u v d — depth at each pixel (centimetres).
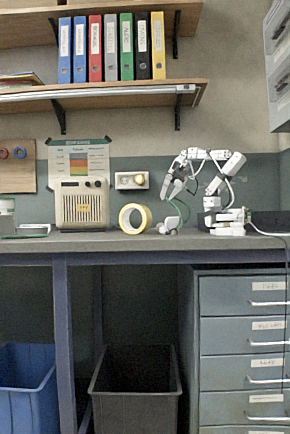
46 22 128.5
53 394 111.2
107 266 148.4
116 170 147.1
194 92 128.2
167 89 120.3
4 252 81.0
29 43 144.6
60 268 83.4
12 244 80.9
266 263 94.6
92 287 149.0
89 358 149.8
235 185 144.5
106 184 123.7
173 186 145.9
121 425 94.3
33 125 148.6
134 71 133.0
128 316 148.4
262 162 143.7
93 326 149.4
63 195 120.9
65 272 83.4
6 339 151.7
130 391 131.0
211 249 78.4
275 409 85.0
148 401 93.5
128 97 132.6
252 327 84.8
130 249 79.4
